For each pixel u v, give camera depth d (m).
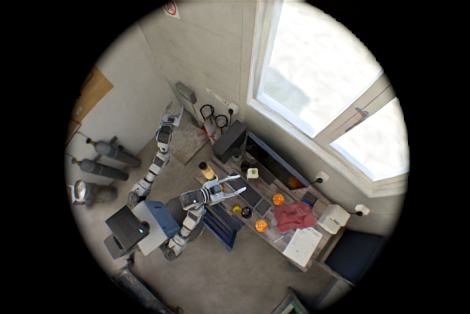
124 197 1.949
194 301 1.625
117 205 1.918
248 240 1.828
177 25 0.788
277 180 1.273
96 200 1.624
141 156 2.103
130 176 2.026
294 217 1.143
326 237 1.150
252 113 1.056
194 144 2.068
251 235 1.844
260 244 1.816
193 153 2.034
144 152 2.119
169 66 1.358
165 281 1.682
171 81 1.662
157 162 0.991
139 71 1.366
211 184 0.675
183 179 2.022
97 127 1.359
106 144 1.425
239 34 0.597
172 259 0.869
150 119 1.914
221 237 1.047
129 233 0.660
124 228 0.664
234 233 1.324
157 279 1.685
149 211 0.903
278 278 1.706
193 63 1.039
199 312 1.586
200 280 1.697
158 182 2.008
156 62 1.449
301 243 1.140
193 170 2.054
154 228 0.877
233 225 1.448
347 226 1.440
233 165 1.304
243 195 1.224
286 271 1.728
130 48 1.134
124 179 1.944
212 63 0.896
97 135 1.411
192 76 1.217
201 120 2.112
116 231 0.644
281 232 1.162
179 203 1.690
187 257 1.768
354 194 0.937
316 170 1.059
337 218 1.066
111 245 0.732
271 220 1.167
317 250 1.125
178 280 1.691
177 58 1.129
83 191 1.443
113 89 1.265
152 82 1.577
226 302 1.629
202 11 0.599
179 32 0.836
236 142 1.142
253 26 0.526
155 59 1.416
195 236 1.600
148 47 1.267
